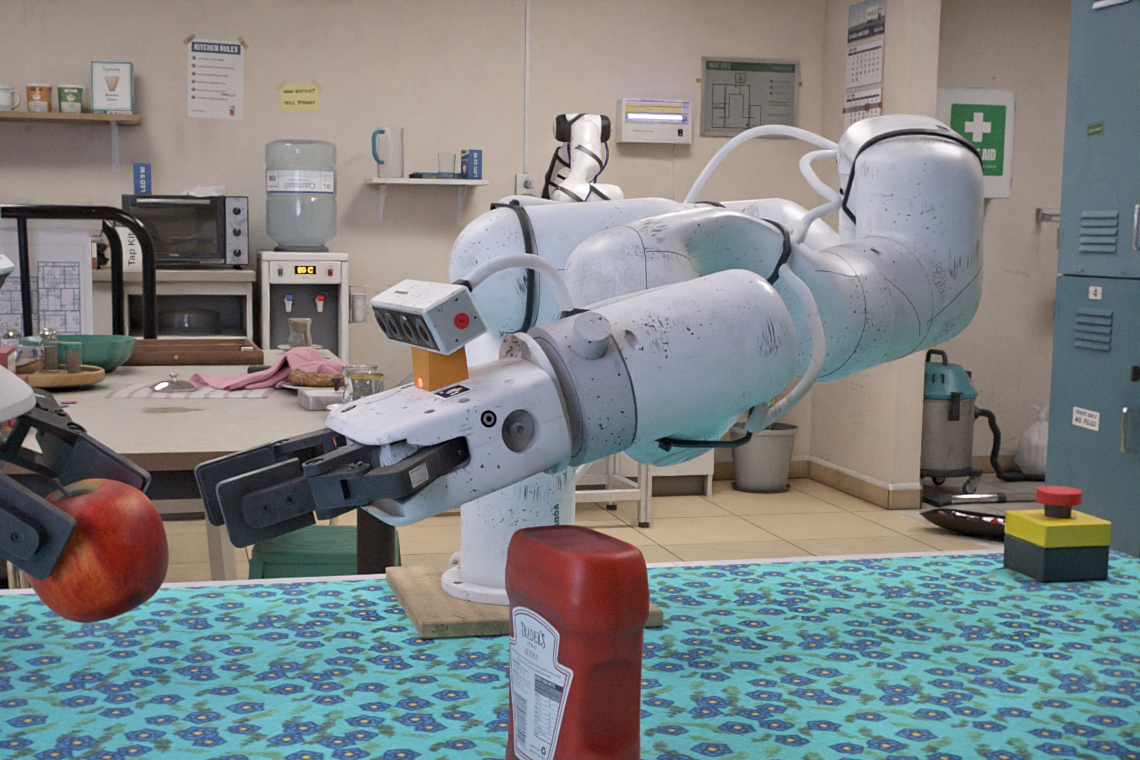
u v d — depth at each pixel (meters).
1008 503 6.010
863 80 5.989
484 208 6.104
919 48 5.637
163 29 5.732
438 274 6.093
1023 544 1.389
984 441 6.762
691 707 0.992
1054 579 1.362
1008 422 6.778
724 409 0.790
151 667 1.066
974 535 5.322
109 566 0.666
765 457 6.140
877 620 1.221
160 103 5.762
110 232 4.668
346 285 5.618
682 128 6.170
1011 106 6.430
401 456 0.714
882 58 5.832
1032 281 6.721
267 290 5.553
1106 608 1.270
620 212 1.107
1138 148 3.575
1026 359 6.761
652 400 0.759
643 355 0.756
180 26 5.745
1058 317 3.907
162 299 5.822
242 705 0.984
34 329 4.084
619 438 0.762
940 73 6.498
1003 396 6.757
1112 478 3.694
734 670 1.077
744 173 6.345
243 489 0.690
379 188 5.996
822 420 6.434
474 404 0.711
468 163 5.858
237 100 5.826
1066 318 3.873
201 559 4.816
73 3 5.646
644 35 6.172
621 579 0.682
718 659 1.104
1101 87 3.713
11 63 5.621
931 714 0.984
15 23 5.608
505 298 1.115
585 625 0.679
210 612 1.219
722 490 6.225
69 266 4.103
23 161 5.672
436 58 5.986
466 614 1.170
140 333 5.510
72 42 5.662
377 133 5.796
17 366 2.856
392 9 5.923
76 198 5.733
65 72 5.669
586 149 5.403
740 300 0.782
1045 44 6.597
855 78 6.059
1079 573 1.368
